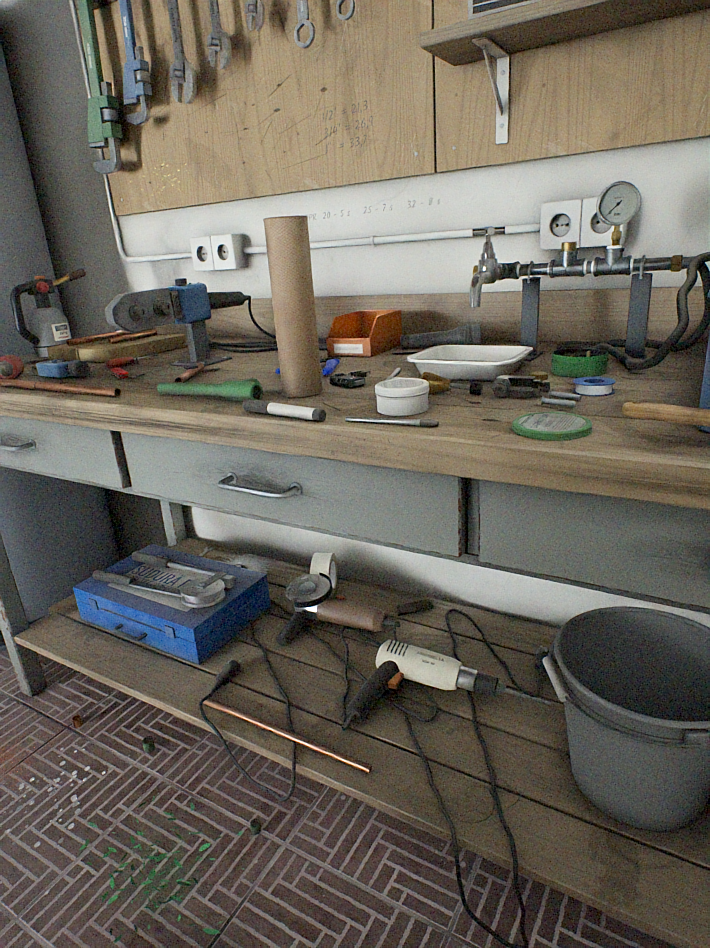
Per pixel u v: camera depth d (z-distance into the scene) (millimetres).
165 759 1402
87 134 1579
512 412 747
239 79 1390
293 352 875
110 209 1739
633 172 1080
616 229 954
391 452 708
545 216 1133
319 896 1079
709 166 1022
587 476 599
